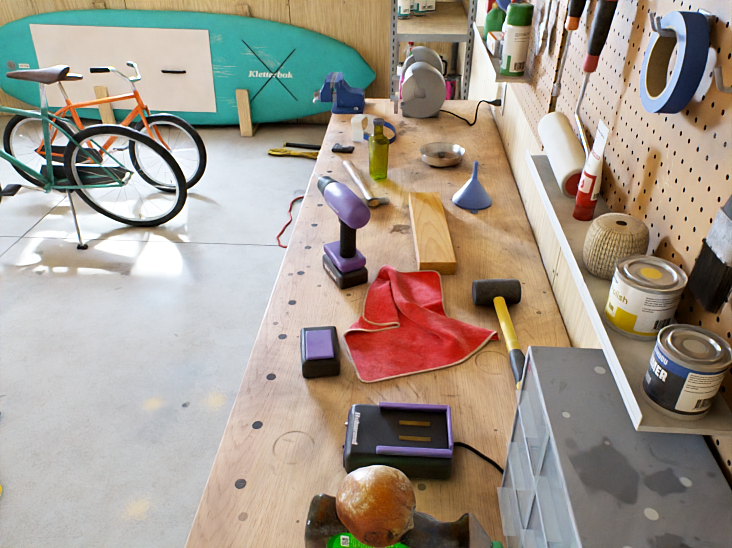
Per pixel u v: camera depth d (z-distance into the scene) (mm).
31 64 4608
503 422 1035
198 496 1950
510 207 1712
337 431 1018
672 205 735
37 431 2183
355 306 1316
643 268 682
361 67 4477
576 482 579
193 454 2091
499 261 1470
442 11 3698
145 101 4676
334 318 1280
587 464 597
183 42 4458
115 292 2911
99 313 2771
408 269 1441
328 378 1126
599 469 592
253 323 2706
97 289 2933
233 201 3733
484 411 1056
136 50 4506
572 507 556
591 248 775
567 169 961
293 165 4203
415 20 3471
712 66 654
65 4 4534
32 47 4551
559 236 881
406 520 713
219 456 975
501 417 1044
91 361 2496
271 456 974
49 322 2716
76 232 3405
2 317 2748
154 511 1906
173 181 3980
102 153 3760
